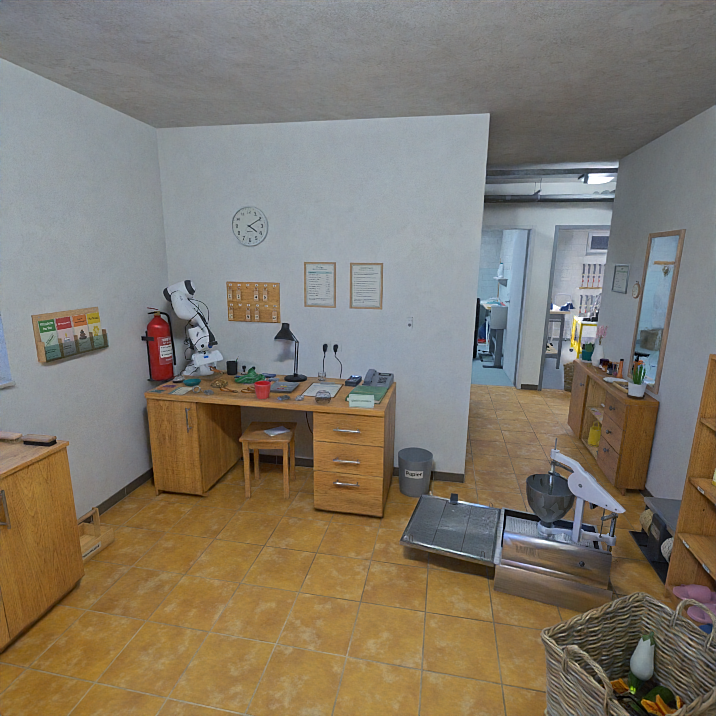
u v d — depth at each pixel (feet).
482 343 29.600
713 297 8.241
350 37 6.111
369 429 8.905
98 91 8.249
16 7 5.476
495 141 11.358
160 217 10.917
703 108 8.735
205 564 8.002
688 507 6.960
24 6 5.452
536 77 7.363
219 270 11.053
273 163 10.238
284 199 10.369
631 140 11.099
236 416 11.497
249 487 10.139
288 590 7.407
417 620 6.822
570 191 17.172
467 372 10.435
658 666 5.713
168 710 5.422
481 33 5.957
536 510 7.695
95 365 9.122
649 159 11.235
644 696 5.484
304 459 11.723
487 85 7.726
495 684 5.809
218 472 10.706
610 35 5.966
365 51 6.518
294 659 6.133
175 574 7.741
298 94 8.269
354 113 9.310
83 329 8.654
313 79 7.565
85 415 8.935
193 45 6.402
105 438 9.509
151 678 5.830
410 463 10.108
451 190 9.646
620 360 11.707
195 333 9.796
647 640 5.674
